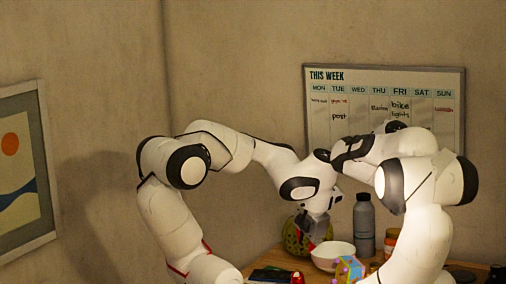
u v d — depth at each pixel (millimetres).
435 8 2406
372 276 1784
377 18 2510
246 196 2943
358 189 2697
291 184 2078
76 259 2624
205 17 2840
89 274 2687
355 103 2609
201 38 2871
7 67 2300
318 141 2716
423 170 1600
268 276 2497
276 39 2715
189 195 3081
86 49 2591
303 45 2668
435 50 2439
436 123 2483
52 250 2522
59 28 2475
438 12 2405
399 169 1600
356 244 2619
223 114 2905
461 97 2422
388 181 1598
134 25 2799
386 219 2670
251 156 1983
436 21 2415
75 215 2605
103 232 2736
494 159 2428
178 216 1872
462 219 2531
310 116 2708
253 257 2997
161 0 2920
